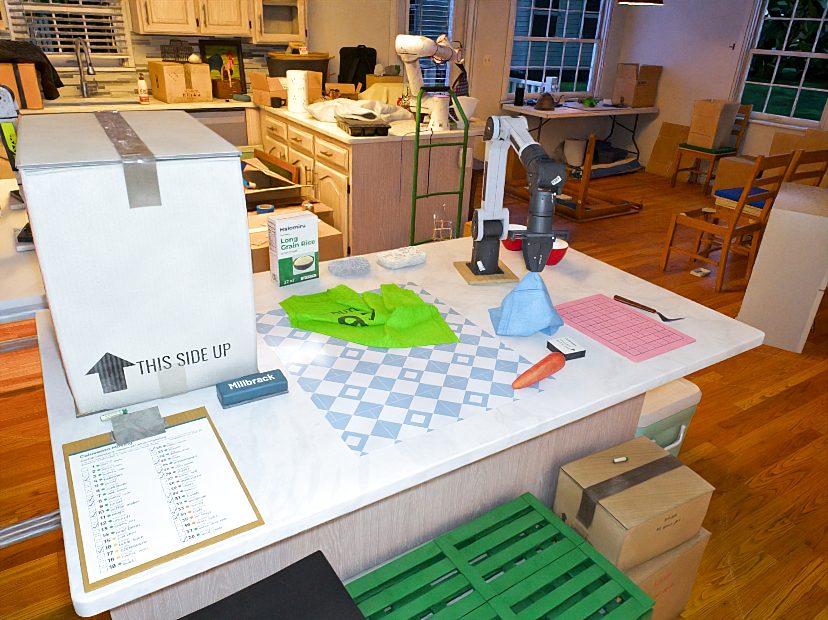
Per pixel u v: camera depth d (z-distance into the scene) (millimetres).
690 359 1339
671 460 1673
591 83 7548
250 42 4943
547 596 1309
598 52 7405
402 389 1178
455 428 1074
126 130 1136
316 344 1323
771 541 2065
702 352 1371
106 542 807
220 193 1019
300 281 1627
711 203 6144
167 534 824
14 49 3931
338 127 3901
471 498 1533
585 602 1299
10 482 2156
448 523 1522
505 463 1553
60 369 1189
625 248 4761
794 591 1883
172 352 1088
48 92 4142
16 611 1703
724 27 6384
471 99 4005
